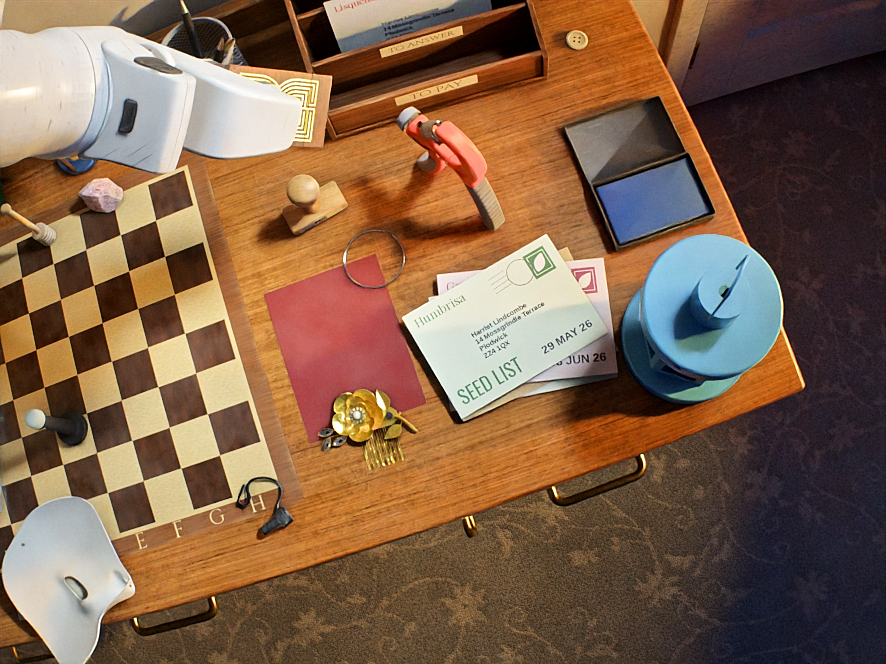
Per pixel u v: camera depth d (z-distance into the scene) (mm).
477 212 928
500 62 900
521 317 889
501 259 916
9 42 468
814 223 1632
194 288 944
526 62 908
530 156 935
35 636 886
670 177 900
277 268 939
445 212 932
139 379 930
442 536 1592
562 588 1551
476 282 901
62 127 514
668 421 866
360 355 910
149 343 937
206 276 945
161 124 531
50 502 867
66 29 519
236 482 898
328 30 916
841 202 1634
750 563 1522
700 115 1698
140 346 938
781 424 1566
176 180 972
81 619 876
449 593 1570
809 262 1618
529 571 1564
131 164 546
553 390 882
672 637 1511
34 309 961
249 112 578
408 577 1583
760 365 867
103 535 889
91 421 927
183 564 887
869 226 1619
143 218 967
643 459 960
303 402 907
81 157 554
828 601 1489
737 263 745
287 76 708
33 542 880
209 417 914
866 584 1485
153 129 534
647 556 1547
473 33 913
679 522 1552
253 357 922
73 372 940
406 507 876
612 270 902
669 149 918
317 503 886
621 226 895
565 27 961
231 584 878
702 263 748
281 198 954
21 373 947
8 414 939
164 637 1603
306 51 887
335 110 908
